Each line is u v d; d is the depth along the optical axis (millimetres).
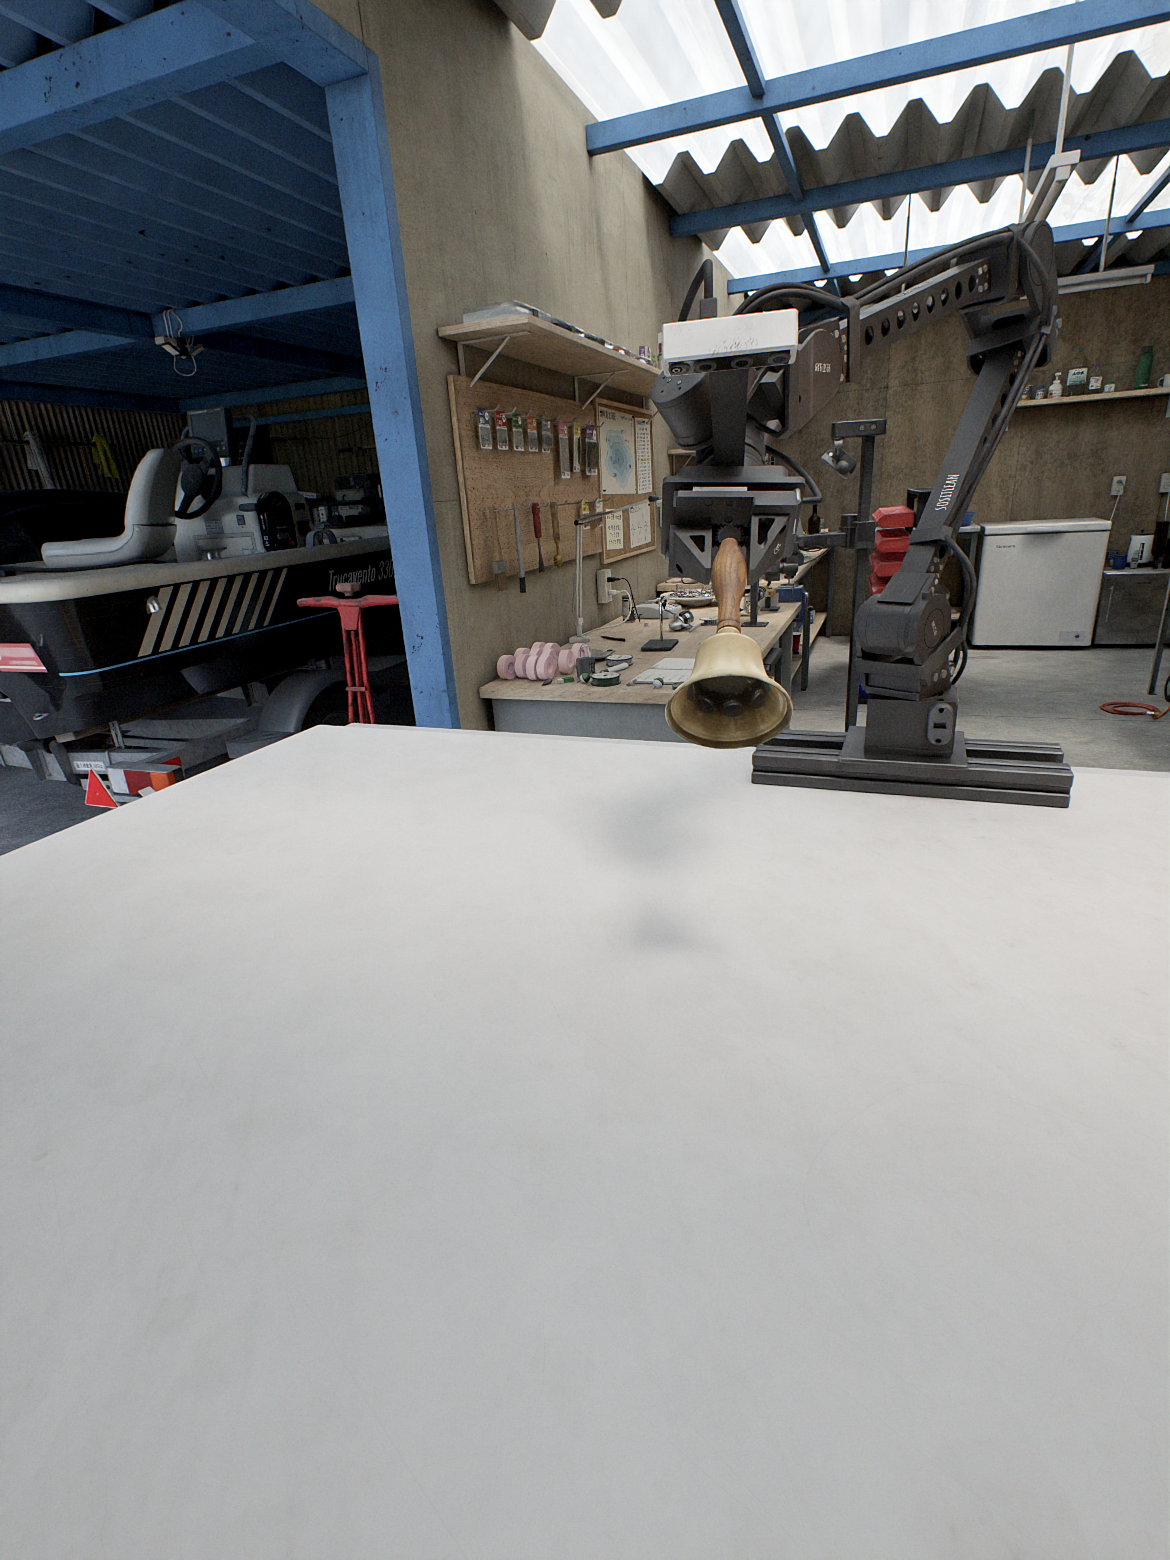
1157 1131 443
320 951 682
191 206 3046
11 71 2060
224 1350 360
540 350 2139
